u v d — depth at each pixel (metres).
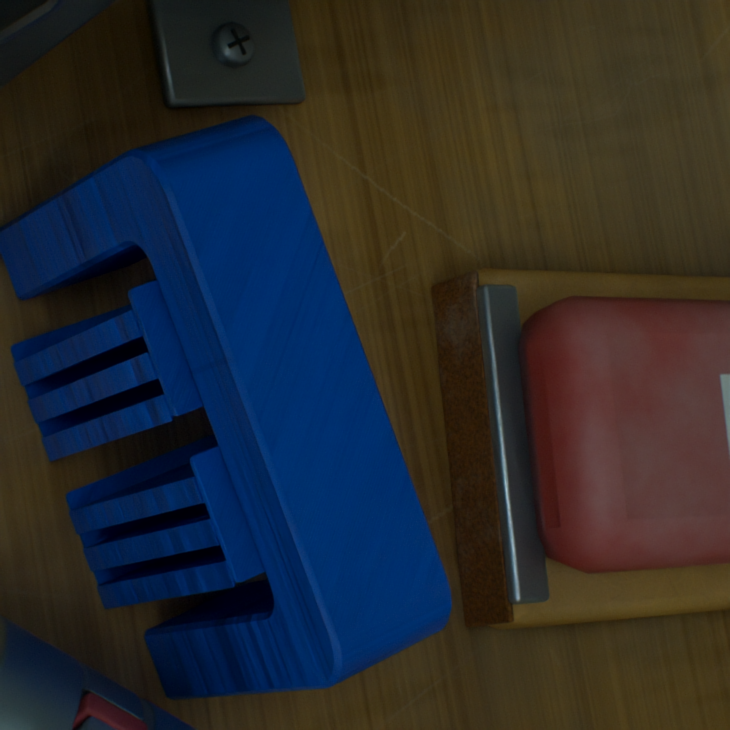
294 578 0.269
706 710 0.374
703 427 0.340
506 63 0.375
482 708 0.346
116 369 0.282
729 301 0.358
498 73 0.373
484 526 0.341
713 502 0.338
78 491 0.310
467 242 0.362
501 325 0.342
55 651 0.279
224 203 0.268
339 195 0.348
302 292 0.273
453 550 0.348
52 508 0.307
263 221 0.271
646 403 0.334
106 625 0.309
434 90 0.364
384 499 0.274
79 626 0.306
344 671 0.269
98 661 0.307
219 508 0.274
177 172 0.266
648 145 0.392
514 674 0.351
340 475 0.271
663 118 0.395
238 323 0.266
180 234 0.265
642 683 0.366
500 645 0.350
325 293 0.275
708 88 0.404
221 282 0.266
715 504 0.338
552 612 0.341
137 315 0.273
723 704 0.377
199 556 0.295
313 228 0.276
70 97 0.322
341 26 0.355
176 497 0.279
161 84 0.331
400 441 0.346
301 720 0.325
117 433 0.287
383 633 0.271
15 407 0.307
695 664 0.374
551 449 0.331
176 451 0.321
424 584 0.276
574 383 0.330
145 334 0.273
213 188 0.268
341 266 0.346
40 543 0.305
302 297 0.273
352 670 0.270
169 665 0.307
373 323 0.347
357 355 0.276
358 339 0.277
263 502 0.269
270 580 0.274
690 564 0.343
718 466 0.340
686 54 0.402
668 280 0.370
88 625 0.307
